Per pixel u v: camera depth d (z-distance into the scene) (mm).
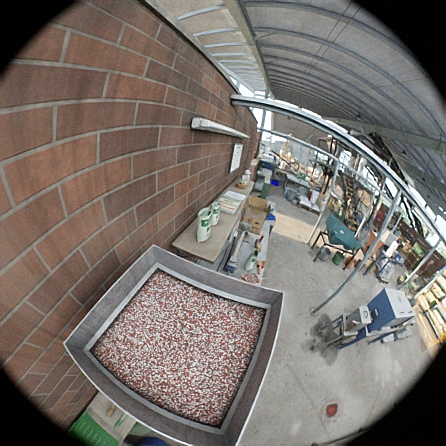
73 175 175
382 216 5769
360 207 3707
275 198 5543
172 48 173
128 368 142
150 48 125
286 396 432
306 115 644
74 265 212
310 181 11781
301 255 2850
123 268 427
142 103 263
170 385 137
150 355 203
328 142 8625
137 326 271
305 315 1574
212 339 286
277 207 4825
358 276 2127
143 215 483
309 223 4229
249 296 392
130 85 183
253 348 260
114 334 216
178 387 135
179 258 414
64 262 178
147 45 109
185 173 674
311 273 2381
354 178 4497
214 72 455
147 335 256
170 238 732
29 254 75
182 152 582
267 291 356
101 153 232
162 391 113
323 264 2605
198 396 120
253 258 1251
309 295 1918
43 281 102
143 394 89
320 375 536
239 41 1769
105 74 100
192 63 298
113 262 373
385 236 1645
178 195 683
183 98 405
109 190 304
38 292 80
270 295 361
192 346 259
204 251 731
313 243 3036
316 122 664
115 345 187
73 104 87
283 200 5535
